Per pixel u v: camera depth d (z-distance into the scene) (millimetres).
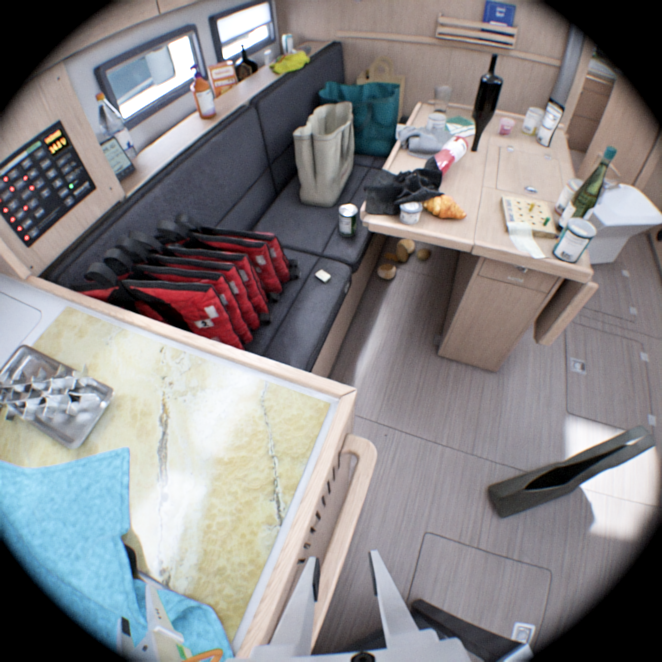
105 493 474
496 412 1447
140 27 1163
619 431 1352
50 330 667
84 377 556
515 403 1465
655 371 1505
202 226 817
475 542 1159
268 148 1545
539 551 1120
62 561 399
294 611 142
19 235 713
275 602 383
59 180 765
